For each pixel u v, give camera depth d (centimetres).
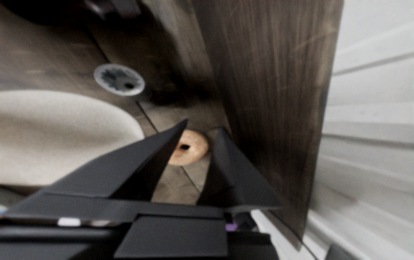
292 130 9.5
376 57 6.1
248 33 8.6
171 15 12.2
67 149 10.3
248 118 14.2
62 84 9.4
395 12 5.3
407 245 9.2
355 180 10.1
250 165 5.4
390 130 6.2
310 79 6.7
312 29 5.6
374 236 10.9
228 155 5.8
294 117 8.8
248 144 17.6
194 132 15.4
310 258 21.9
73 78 9.6
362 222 11.5
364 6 5.8
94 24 9.5
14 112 8.4
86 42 9.5
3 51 7.7
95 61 10.0
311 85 6.8
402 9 5.1
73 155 10.7
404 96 6.1
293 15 6.0
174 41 12.9
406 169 7.3
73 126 10.2
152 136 5.4
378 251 10.3
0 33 7.5
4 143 8.5
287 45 6.9
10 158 8.8
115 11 8.7
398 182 7.7
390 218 9.1
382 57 6.0
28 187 9.8
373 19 5.8
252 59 9.5
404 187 7.6
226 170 5.4
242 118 15.4
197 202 8.9
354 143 8.9
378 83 6.6
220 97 17.9
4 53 7.7
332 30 5.3
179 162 14.5
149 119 14.0
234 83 13.1
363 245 11.1
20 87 8.4
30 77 8.5
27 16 7.3
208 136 19.0
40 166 9.7
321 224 16.8
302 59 6.6
